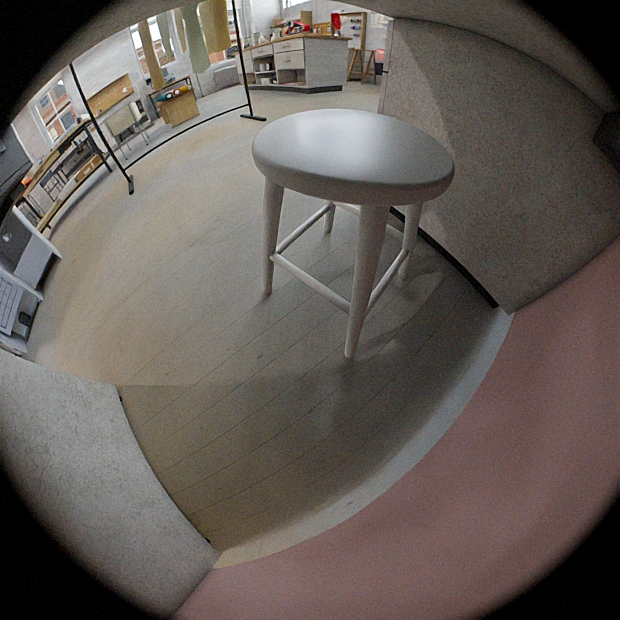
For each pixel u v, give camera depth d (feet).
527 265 1.216
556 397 0.463
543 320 0.977
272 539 0.974
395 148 0.681
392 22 0.527
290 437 1.474
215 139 3.977
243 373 1.706
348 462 1.369
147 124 8.171
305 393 1.638
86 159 6.241
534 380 0.717
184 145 4.118
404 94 1.134
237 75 9.832
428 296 2.001
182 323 1.902
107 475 0.620
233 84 10.818
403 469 1.304
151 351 1.759
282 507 1.165
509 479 0.377
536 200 0.855
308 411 1.572
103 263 2.349
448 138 1.177
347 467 1.349
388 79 1.098
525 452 0.420
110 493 0.500
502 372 1.115
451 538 0.311
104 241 2.603
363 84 8.135
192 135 4.480
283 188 0.983
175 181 3.152
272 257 1.468
